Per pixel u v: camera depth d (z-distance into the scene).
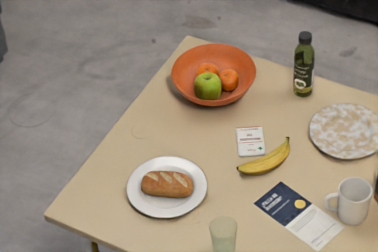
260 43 3.765
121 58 3.745
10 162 3.373
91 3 4.013
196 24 3.872
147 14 3.937
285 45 3.749
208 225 2.179
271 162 2.266
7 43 3.854
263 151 2.319
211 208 2.215
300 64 2.378
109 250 3.068
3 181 3.309
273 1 3.956
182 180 2.225
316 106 2.438
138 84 3.631
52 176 3.314
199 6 3.956
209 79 2.441
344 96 2.460
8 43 3.854
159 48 3.776
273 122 2.405
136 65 3.710
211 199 2.234
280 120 2.409
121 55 3.758
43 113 3.545
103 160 2.343
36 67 3.736
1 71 3.731
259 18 3.879
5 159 3.385
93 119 3.507
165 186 2.214
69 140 3.436
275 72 2.540
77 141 3.430
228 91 2.478
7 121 3.525
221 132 2.390
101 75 3.680
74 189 2.279
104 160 2.342
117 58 3.747
